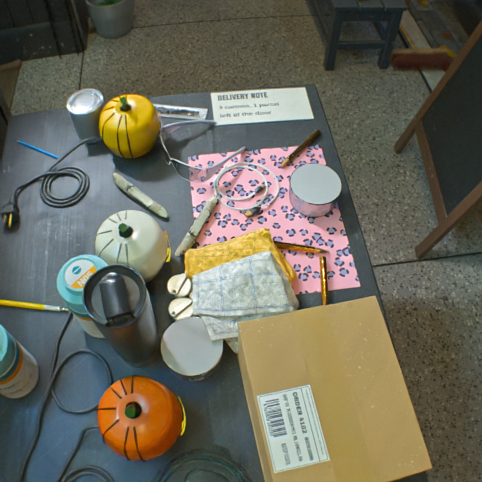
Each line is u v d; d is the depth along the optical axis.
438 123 1.776
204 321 0.771
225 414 0.750
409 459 0.598
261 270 0.799
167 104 1.076
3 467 0.692
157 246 0.795
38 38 2.252
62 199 0.937
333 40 2.173
